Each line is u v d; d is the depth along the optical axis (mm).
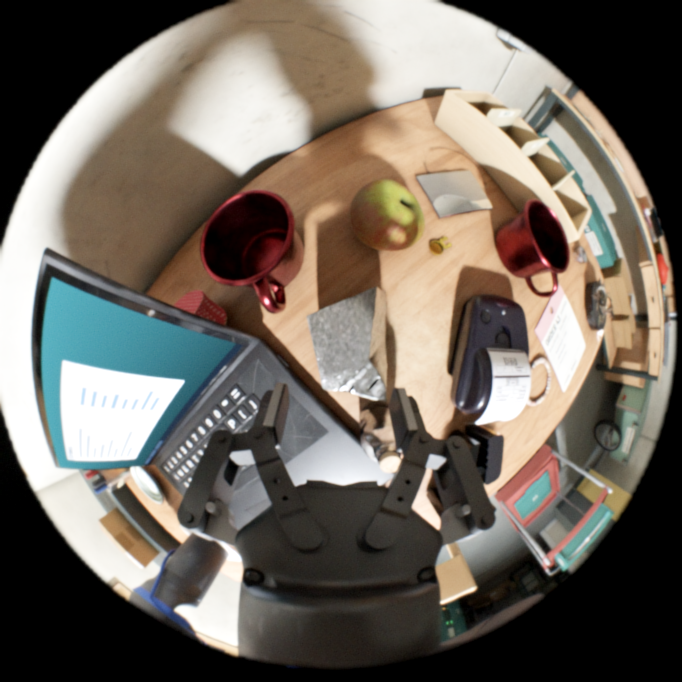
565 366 218
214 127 145
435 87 215
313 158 245
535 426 225
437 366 237
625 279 427
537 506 682
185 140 134
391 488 74
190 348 163
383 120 238
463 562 213
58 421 60
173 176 165
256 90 127
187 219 242
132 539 176
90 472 158
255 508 236
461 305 235
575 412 869
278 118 188
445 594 142
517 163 163
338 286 244
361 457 227
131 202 143
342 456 228
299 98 169
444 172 234
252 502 236
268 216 215
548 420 222
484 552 901
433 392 237
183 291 257
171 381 169
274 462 83
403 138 237
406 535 57
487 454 177
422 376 238
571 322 217
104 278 73
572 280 218
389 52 114
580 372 216
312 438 230
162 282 260
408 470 81
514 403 172
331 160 244
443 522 67
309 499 74
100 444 122
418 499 237
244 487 236
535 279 226
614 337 631
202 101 101
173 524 270
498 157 185
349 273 243
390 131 238
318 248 245
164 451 246
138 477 258
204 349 177
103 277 72
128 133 69
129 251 193
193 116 113
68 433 73
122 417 138
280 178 248
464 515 64
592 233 547
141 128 78
